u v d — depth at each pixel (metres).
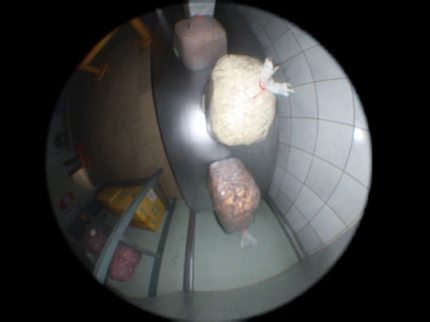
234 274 0.199
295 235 0.211
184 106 0.312
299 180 0.285
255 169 0.448
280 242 0.280
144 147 0.603
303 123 0.215
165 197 0.622
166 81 0.254
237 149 0.398
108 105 0.390
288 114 0.284
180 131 0.354
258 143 0.388
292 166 0.333
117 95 0.376
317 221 0.131
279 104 0.316
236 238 0.414
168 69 0.227
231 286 0.132
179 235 0.479
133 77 0.341
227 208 0.216
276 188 0.483
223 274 0.210
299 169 0.285
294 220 0.278
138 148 0.602
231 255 0.314
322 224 0.099
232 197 0.218
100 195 0.425
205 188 0.483
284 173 0.400
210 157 0.409
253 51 0.176
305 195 0.238
